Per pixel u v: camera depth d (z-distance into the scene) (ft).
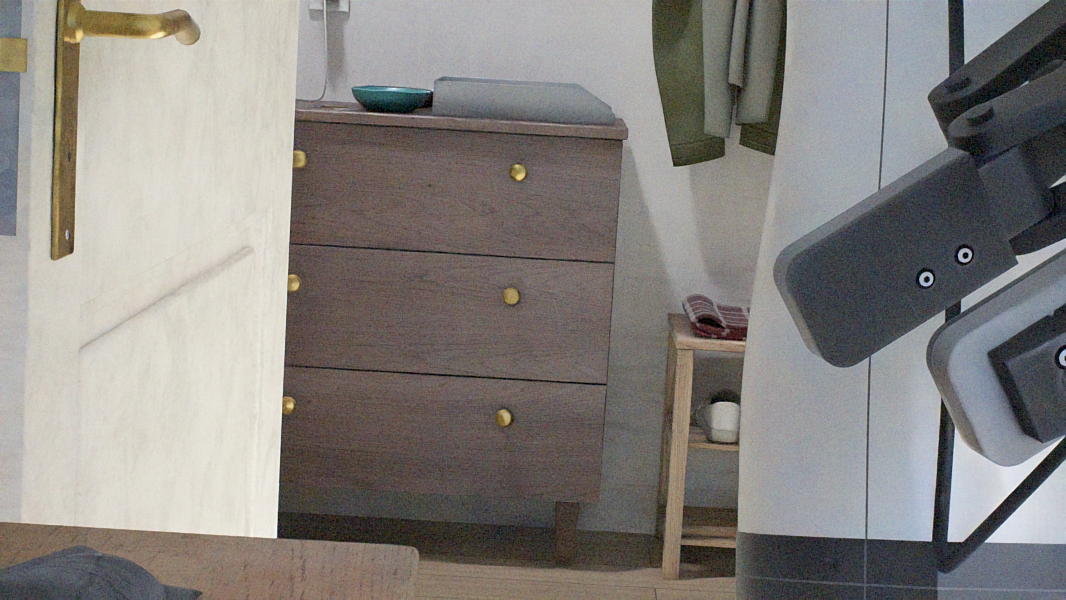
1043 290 0.936
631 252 13.737
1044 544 2.201
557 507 12.957
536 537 13.689
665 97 13.324
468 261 12.589
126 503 5.147
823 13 2.363
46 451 4.304
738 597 2.372
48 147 4.170
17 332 4.115
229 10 5.941
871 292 1.110
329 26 13.551
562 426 12.725
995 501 2.206
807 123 2.359
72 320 4.442
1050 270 0.946
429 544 13.356
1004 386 0.939
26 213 4.081
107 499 4.948
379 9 13.532
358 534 13.499
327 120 12.440
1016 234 1.134
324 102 13.316
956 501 2.200
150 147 5.067
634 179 13.669
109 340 4.883
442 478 12.779
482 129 12.437
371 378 12.697
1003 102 1.139
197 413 5.961
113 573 2.359
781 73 13.412
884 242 1.105
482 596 12.260
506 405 12.711
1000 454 0.949
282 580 2.618
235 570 2.651
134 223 4.953
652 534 13.946
